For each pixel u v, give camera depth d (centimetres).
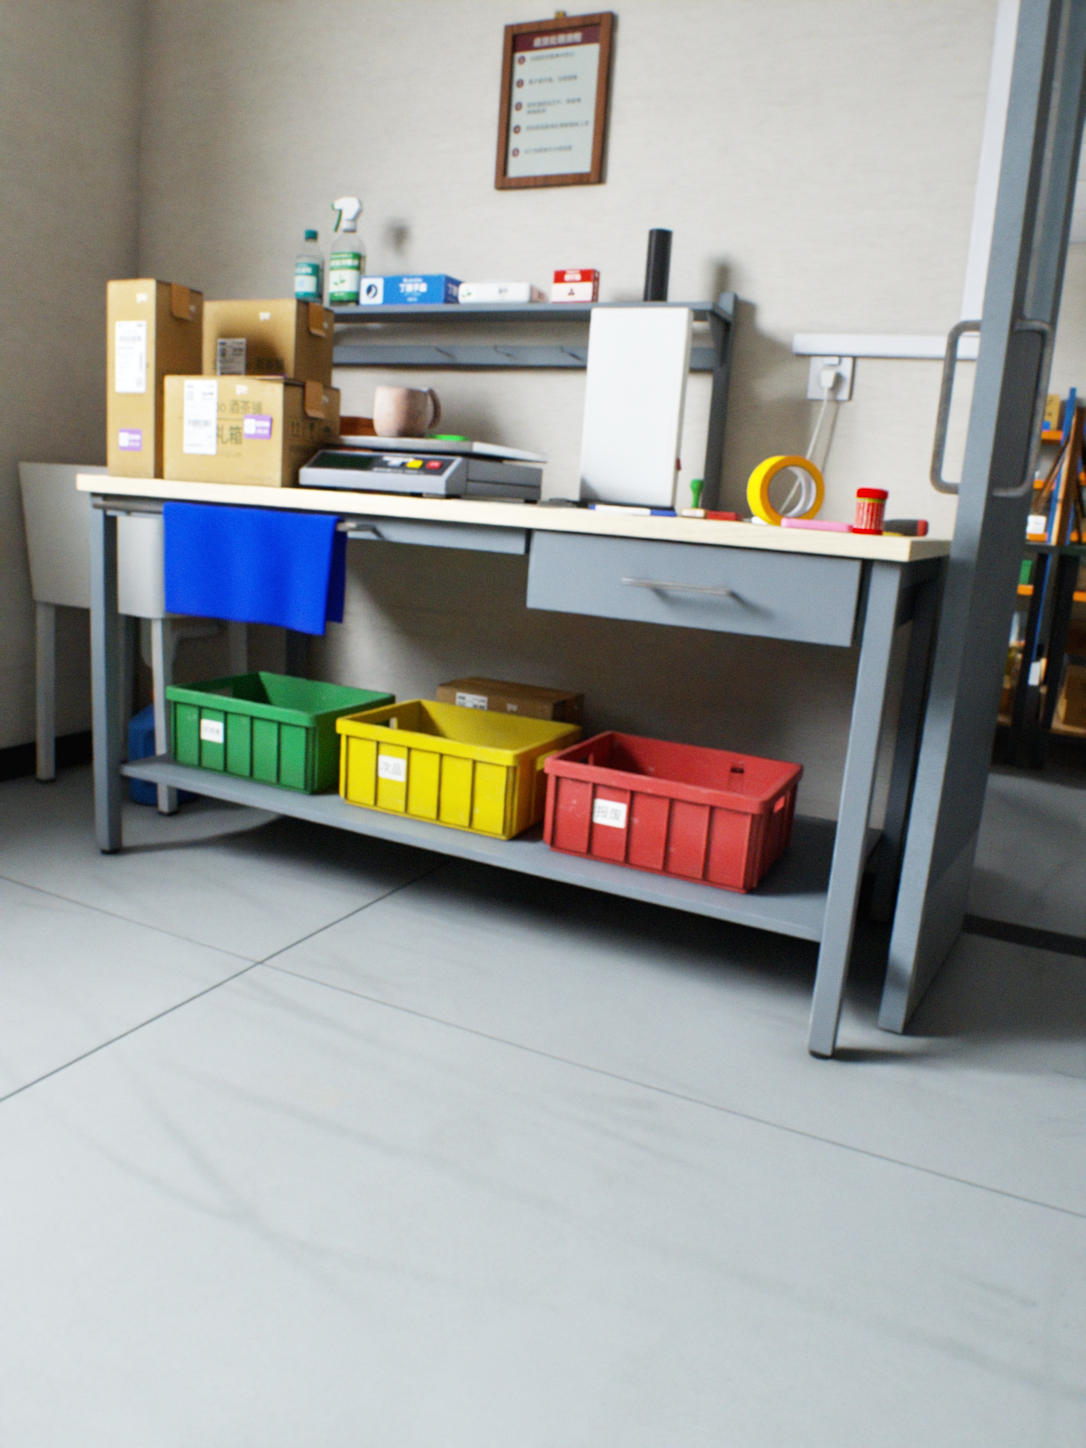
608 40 213.4
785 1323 105.2
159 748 246.1
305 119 249.4
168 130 267.6
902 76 192.5
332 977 174.0
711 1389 96.3
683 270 216.5
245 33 252.9
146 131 270.8
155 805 255.5
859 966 193.8
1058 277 178.5
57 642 275.3
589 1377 96.7
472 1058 152.3
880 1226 121.2
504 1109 140.0
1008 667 429.2
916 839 161.5
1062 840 284.5
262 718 208.4
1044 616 722.3
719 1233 118.3
